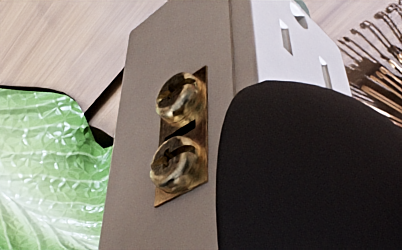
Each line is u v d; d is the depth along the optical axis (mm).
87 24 168
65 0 161
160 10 108
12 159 193
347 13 177
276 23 89
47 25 167
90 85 185
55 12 164
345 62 192
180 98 79
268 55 80
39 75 180
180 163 70
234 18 86
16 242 220
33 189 201
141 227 75
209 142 73
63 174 200
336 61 105
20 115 184
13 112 183
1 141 188
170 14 104
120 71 184
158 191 75
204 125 75
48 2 161
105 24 169
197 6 96
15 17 163
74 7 163
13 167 195
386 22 181
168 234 69
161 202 74
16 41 169
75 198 206
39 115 186
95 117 196
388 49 190
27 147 191
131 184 83
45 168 198
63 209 209
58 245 225
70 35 170
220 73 79
